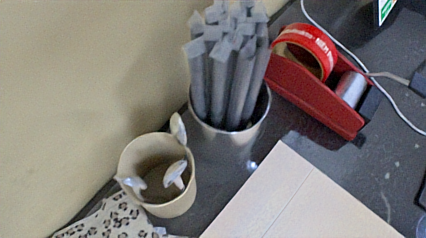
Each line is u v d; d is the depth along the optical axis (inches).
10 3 5.92
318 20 20.86
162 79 14.26
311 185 16.13
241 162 16.77
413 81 14.24
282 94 17.98
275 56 15.92
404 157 16.91
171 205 12.22
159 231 14.83
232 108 11.81
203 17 13.55
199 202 15.90
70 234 14.59
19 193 10.37
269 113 17.93
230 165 16.70
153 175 16.31
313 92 16.10
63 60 8.43
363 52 19.86
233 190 16.17
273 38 20.10
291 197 15.88
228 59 10.06
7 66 6.89
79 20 7.97
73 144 11.54
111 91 11.50
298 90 16.85
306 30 15.04
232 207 15.67
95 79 10.24
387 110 18.14
